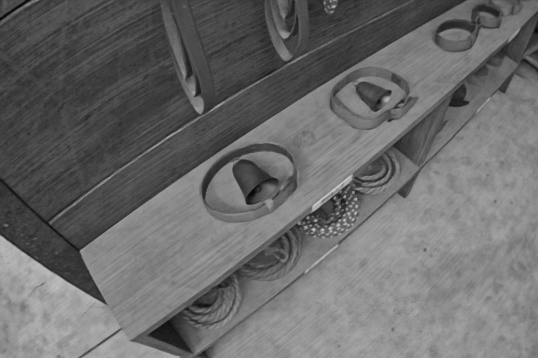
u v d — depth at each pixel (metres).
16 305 0.911
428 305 0.899
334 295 0.936
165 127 0.502
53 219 0.454
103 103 0.402
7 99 0.300
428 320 0.876
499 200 1.059
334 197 0.871
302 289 0.950
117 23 0.345
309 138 0.628
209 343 0.721
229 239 0.533
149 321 0.465
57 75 0.332
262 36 0.510
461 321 0.863
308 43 0.589
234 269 0.521
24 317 0.890
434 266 0.960
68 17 0.298
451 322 0.865
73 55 0.332
